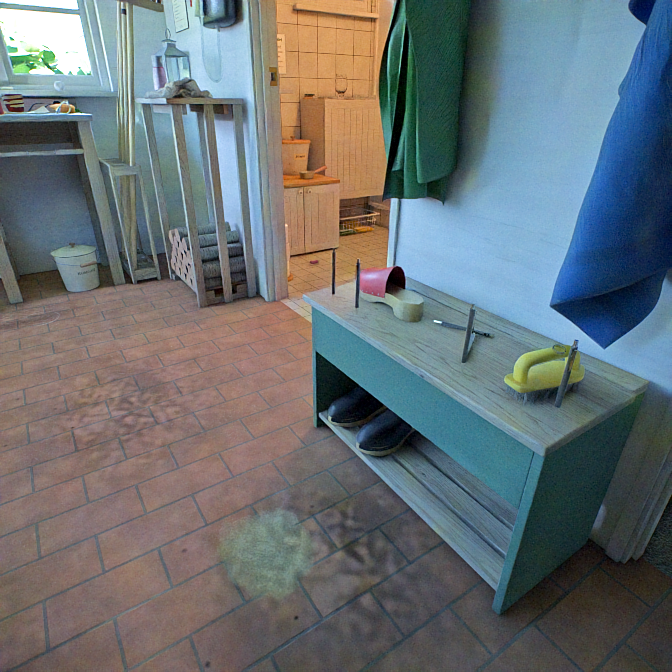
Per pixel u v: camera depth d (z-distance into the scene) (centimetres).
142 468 126.9
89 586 96.0
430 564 100.9
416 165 109.6
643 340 86.0
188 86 191.0
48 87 244.7
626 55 76.9
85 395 158.1
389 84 111.1
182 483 122.0
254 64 184.2
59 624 89.1
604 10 77.9
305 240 299.4
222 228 214.7
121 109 234.9
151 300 233.4
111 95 249.0
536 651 85.0
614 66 78.7
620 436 88.1
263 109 192.7
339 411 131.8
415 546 105.0
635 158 66.8
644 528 98.2
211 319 213.4
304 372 172.1
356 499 117.3
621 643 86.3
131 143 226.9
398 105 108.9
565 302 84.8
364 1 314.4
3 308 223.7
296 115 318.5
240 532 108.2
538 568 92.7
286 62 300.7
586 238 73.3
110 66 251.0
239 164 207.3
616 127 67.6
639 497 93.2
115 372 171.5
